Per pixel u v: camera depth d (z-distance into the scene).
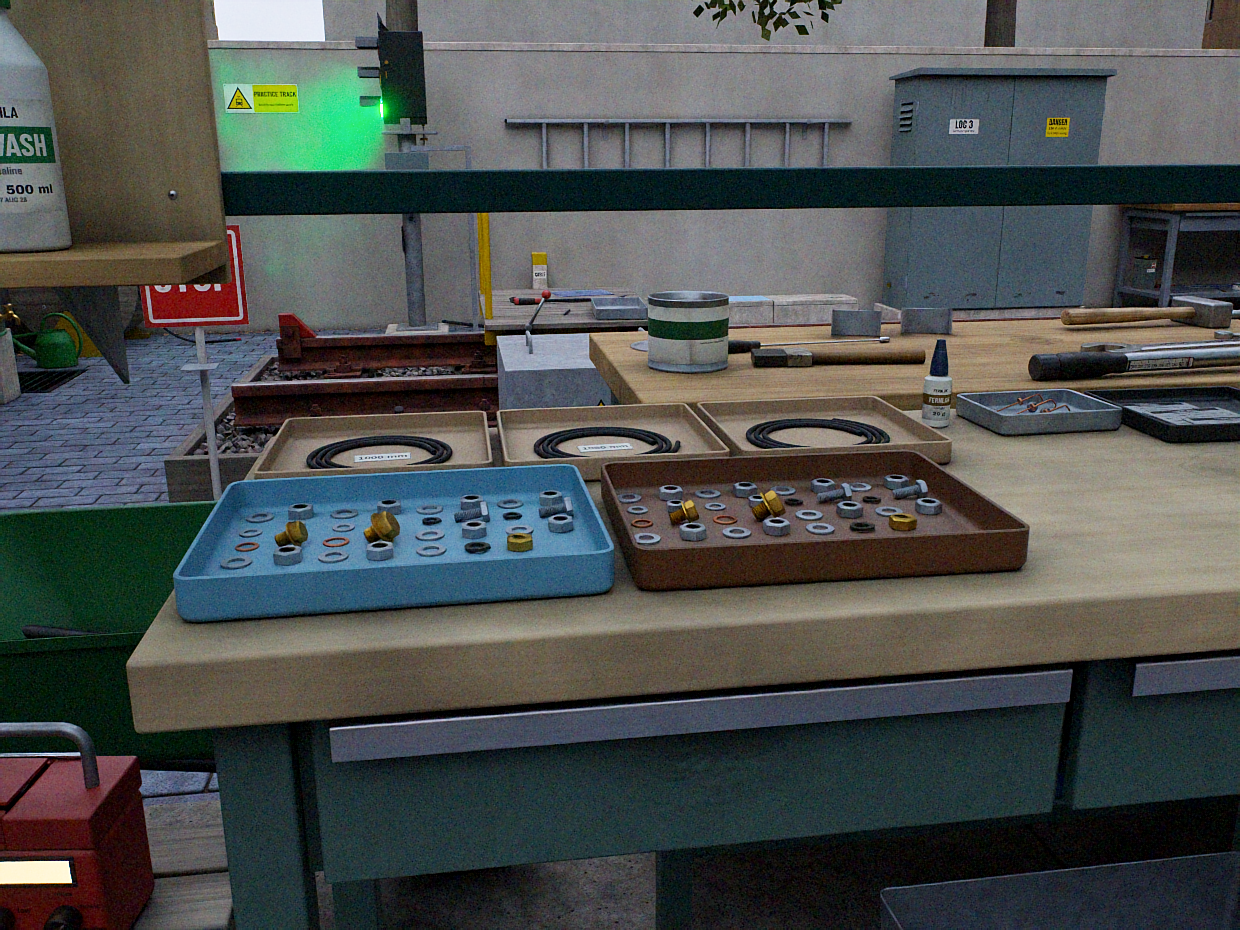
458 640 0.611
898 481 0.861
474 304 6.911
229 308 3.299
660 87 7.311
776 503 0.782
